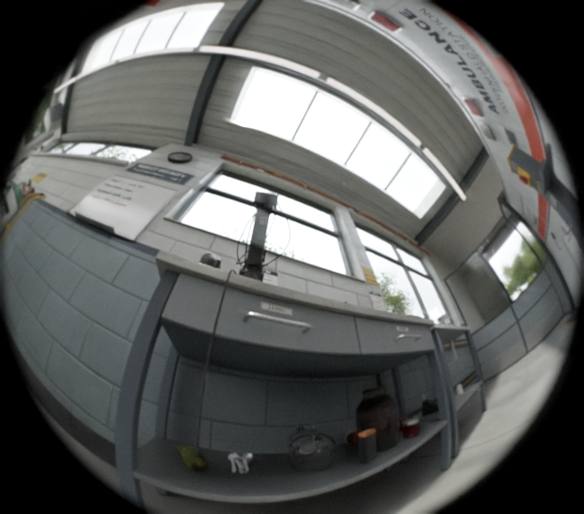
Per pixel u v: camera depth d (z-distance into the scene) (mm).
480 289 3632
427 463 267
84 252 590
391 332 557
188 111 1799
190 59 1164
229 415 520
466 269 4287
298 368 558
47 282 320
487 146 828
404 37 344
